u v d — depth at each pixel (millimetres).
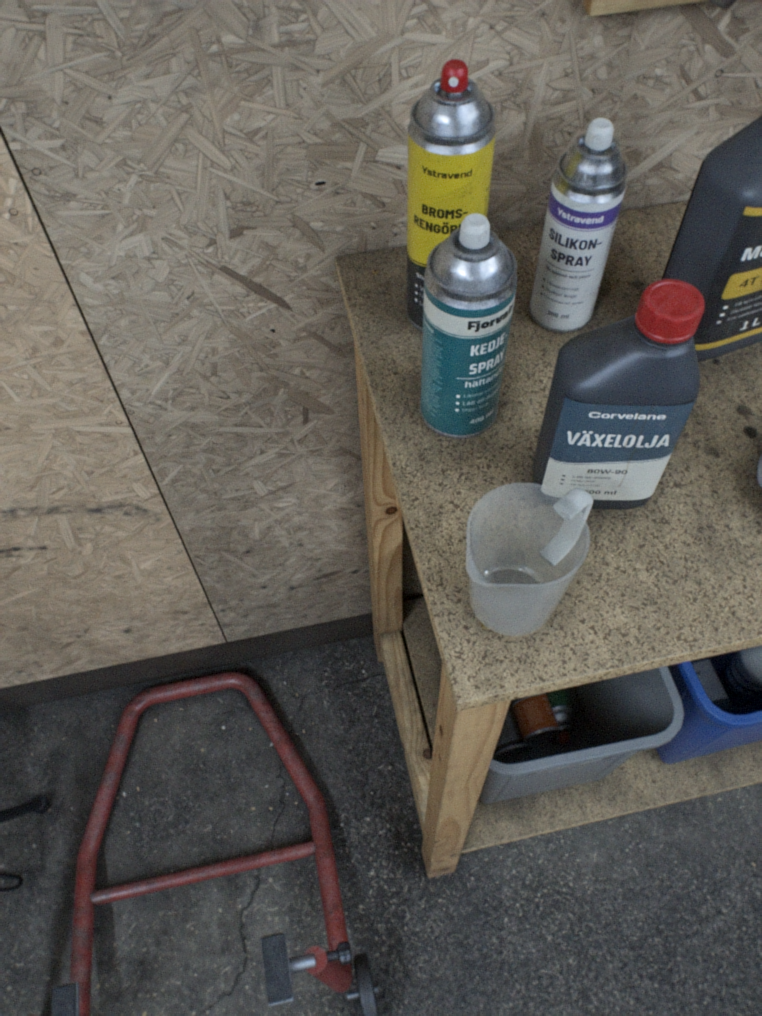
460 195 602
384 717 1454
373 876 1311
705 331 663
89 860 1303
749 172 562
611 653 555
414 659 1359
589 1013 1203
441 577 590
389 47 633
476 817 1219
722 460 642
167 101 631
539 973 1233
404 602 1417
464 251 536
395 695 1343
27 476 957
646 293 477
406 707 1331
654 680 1043
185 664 1473
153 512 1069
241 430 971
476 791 872
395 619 1367
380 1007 1213
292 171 703
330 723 1450
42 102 611
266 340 859
